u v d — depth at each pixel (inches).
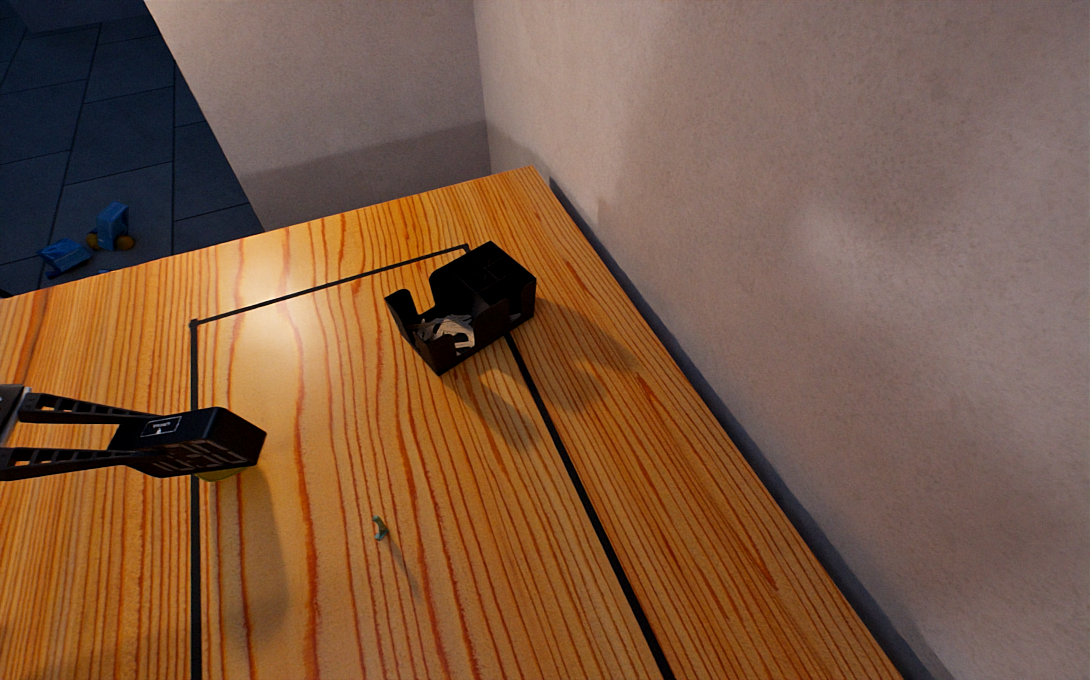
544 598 29.89
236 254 49.07
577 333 42.00
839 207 24.50
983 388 20.99
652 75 34.56
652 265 42.82
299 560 31.56
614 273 50.22
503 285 41.16
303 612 29.77
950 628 26.45
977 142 18.39
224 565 31.50
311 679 27.73
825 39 22.43
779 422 33.96
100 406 23.16
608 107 41.18
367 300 44.90
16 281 88.41
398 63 64.12
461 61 66.87
